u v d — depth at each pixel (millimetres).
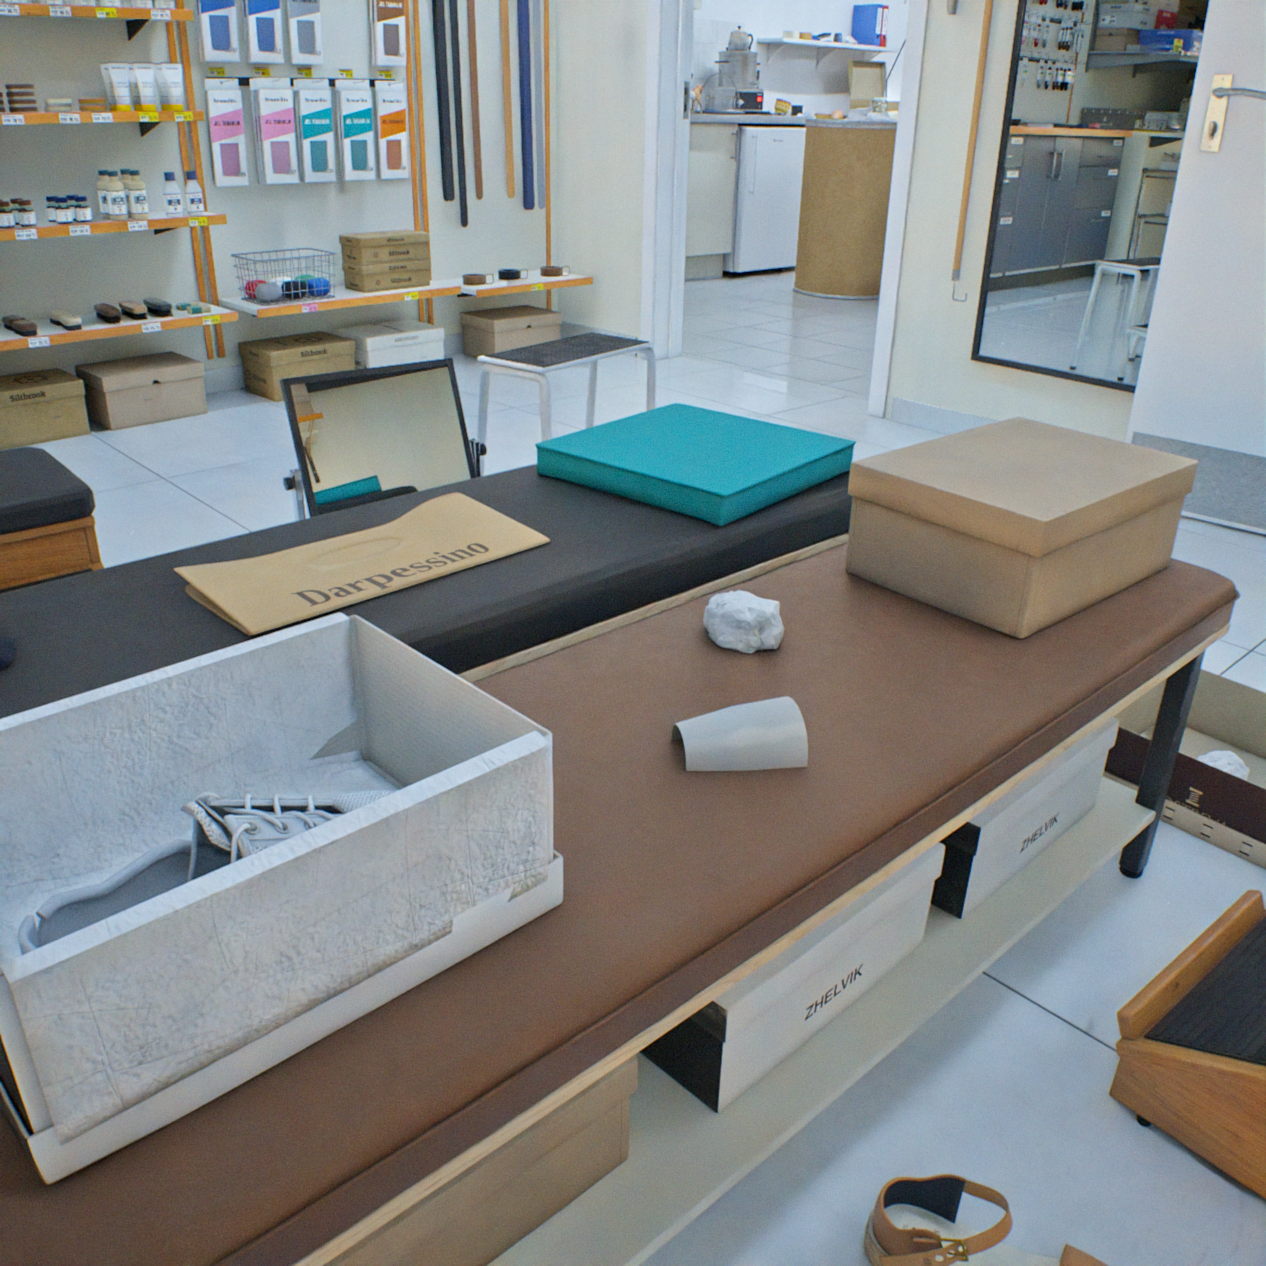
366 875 618
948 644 1128
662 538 1391
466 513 1402
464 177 4217
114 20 3261
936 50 3201
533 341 4426
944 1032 1247
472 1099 628
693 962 735
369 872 619
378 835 613
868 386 4131
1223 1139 1053
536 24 4202
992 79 3103
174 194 3319
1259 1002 1121
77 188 3354
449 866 663
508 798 679
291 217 3850
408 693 816
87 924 618
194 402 3578
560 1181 891
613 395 3922
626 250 4392
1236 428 2708
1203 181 2575
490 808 671
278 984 599
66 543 1712
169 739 768
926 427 3592
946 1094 1167
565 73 4361
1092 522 1142
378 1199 600
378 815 610
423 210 4182
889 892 1088
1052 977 1329
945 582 1189
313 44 3665
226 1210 541
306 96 3676
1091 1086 1176
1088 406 3176
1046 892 1294
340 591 1204
